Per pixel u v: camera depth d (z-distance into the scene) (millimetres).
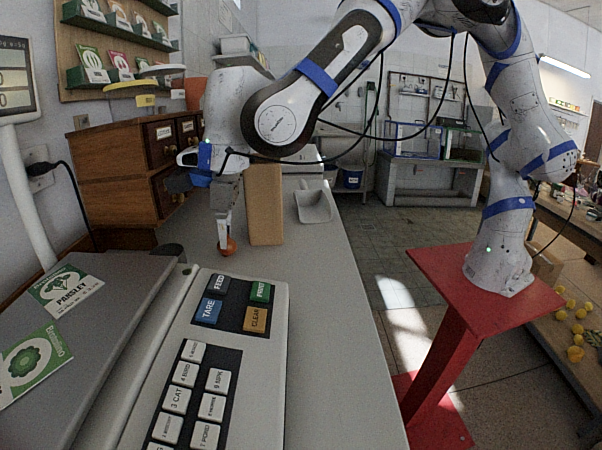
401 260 2094
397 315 1538
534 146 348
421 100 3107
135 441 137
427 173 3569
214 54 1341
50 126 379
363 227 2660
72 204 465
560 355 852
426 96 3039
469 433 791
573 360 772
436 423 869
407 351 1278
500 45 315
